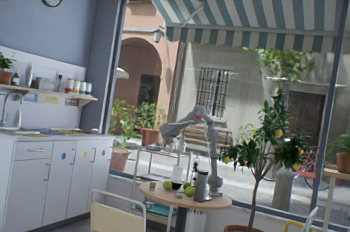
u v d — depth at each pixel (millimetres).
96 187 4148
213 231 3878
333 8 4431
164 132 2498
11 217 3092
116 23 4502
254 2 4703
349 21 4580
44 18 3860
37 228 3479
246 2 4747
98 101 4530
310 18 4728
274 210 3695
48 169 3408
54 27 4006
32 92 3808
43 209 3426
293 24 4954
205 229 3914
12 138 3034
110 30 4503
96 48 4574
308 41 5029
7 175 3039
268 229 3656
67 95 3949
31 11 3694
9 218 3074
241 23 5273
